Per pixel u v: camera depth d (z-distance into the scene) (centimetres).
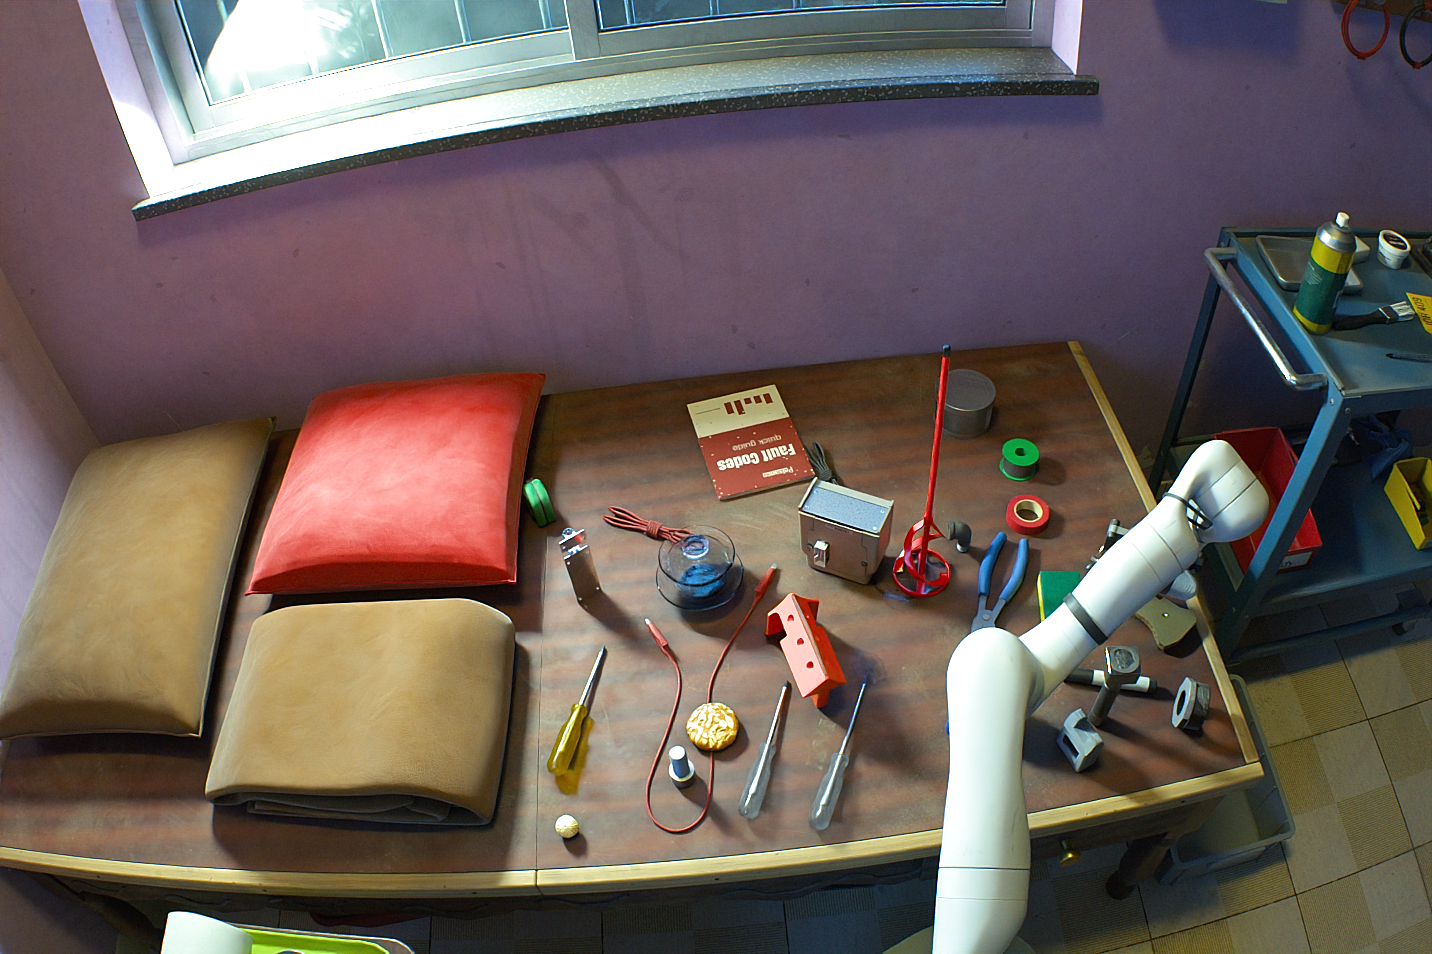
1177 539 89.8
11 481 134.4
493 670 119.7
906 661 122.7
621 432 155.8
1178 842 149.2
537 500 140.3
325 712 114.9
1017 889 83.9
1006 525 136.1
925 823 107.4
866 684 120.5
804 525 128.1
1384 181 137.6
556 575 137.3
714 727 116.7
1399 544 150.2
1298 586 147.7
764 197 139.9
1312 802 149.1
